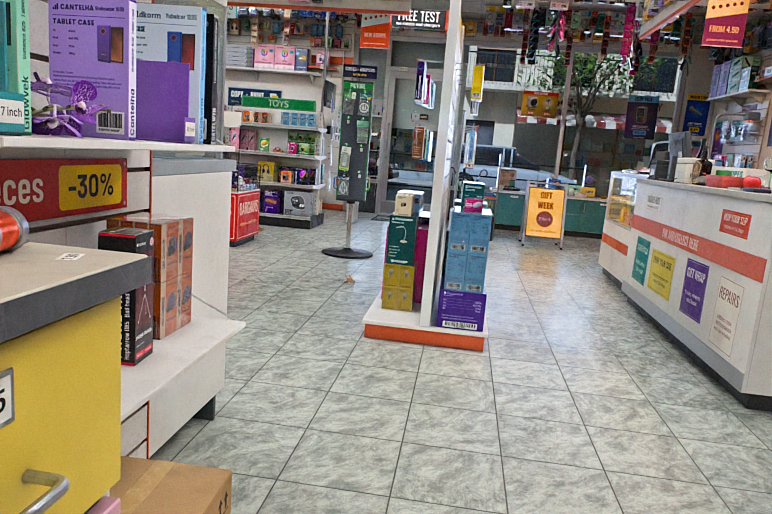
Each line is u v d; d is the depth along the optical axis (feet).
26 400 1.430
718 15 18.132
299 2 16.892
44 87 3.009
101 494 1.798
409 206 10.549
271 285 13.358
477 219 9.689
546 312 12.971
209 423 6.725
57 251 1.771
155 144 3.221
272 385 7.910
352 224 25.035
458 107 28.680
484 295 9.863
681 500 5.940
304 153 22.315
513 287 15.244
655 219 12.734
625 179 27.672
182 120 3.743
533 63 23.613
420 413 7.431
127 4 3.116
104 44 3.172
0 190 3.169
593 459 6.625
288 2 16.933
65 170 3.668
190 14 3.814
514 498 5.733
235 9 21.371
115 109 3.222
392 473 5.998
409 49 29.180
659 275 12.121
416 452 6.458
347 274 15.162
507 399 8.088
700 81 26.891
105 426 1.781
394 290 10.827
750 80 22.228
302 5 16.895
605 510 5.658
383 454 6.358
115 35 3.154
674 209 11.663
